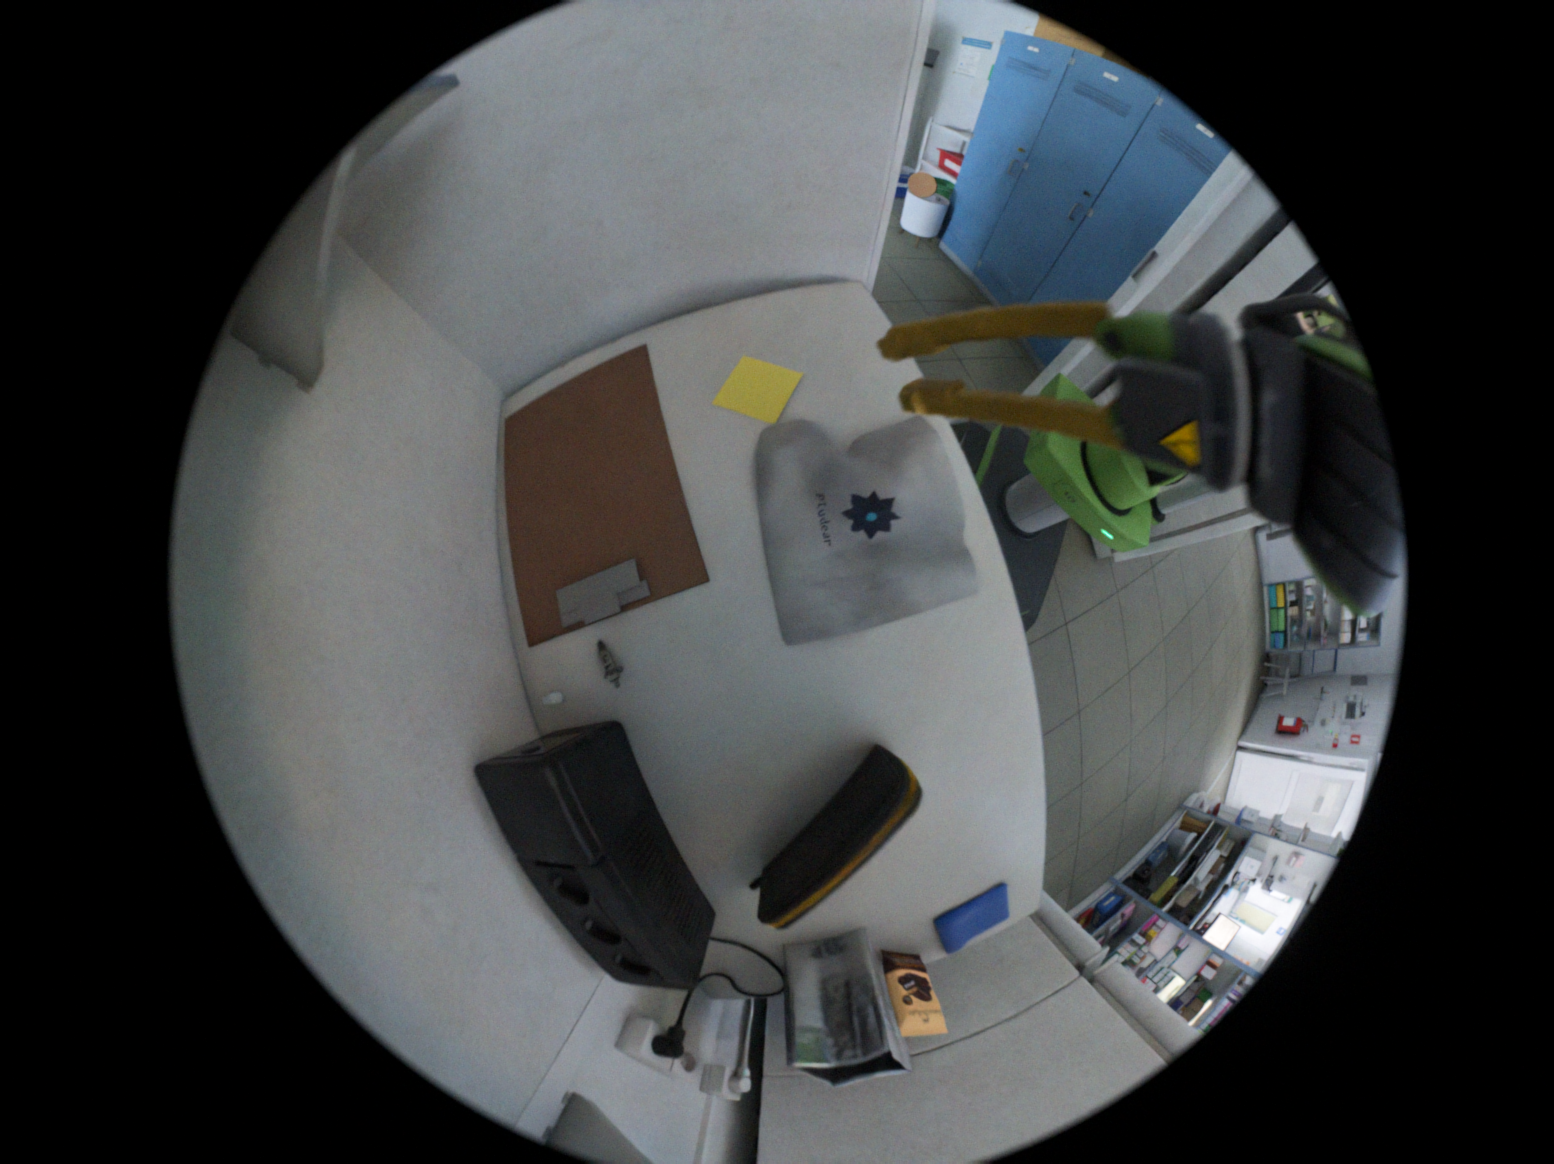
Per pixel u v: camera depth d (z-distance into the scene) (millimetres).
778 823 324
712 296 402
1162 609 1182
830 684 340
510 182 92
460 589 276
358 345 86
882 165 202
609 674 327
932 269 1392
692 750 333
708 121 117
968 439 1104
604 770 262
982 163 625
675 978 165
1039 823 315
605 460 363
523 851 181
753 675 342
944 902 305
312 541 79
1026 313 102
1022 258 932
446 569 258
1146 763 1086
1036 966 214
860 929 299
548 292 275
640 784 310
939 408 192
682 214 245
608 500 358
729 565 353
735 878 314
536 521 357
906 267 1388
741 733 335
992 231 964
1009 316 110
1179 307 313
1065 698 1149
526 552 353
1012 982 206
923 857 316
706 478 363
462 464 300
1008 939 322
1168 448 60
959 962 321
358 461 129
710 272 355
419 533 221
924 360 1306
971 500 360
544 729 333
